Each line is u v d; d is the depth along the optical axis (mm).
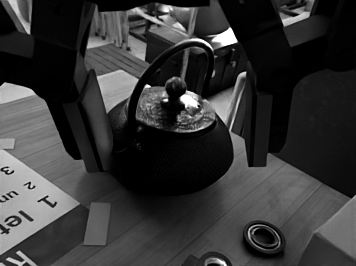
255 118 136
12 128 398
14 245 288
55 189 338
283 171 414
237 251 316
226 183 382
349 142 473
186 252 307
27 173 349
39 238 296
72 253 290
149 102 346
